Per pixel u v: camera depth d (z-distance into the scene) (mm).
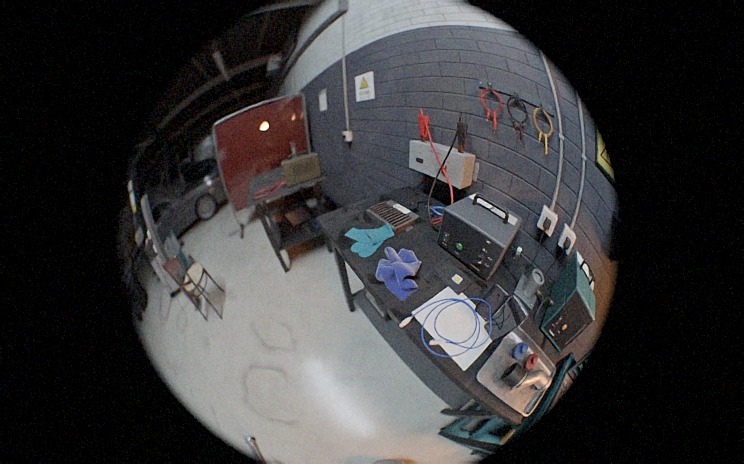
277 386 784
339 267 1015
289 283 1619
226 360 816
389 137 1054
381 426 564
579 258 186
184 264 1465
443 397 602
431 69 518
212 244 2153
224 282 1567
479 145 581
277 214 2013
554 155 256
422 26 262
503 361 258
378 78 829
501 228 450
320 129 1980
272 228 1871
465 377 266
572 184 210
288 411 600
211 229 2535
